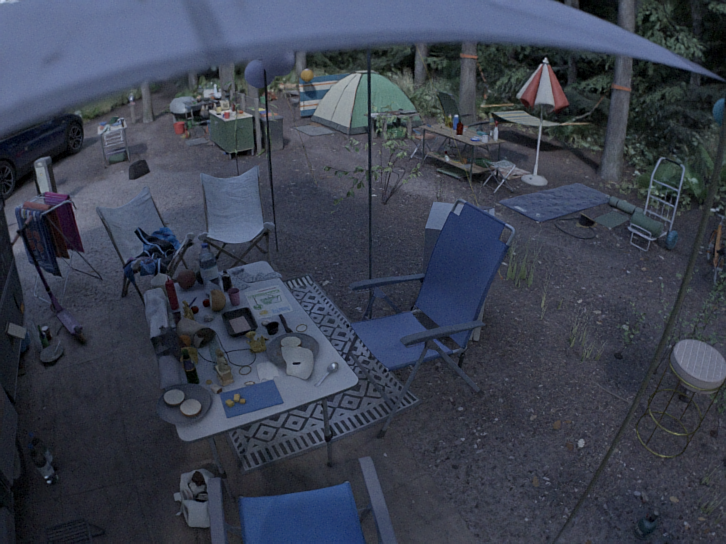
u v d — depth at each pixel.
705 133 5.694
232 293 2.578
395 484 2.332
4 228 2.925
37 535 1.807
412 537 2.041
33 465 2.222
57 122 8.122
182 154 8.042
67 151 8.814
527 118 8.342
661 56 0.804
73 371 3.015
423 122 9.411
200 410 1.851
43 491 2.074
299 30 0.363
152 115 11.367
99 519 1.993
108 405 2.753
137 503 2.129
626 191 6.375
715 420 2.336
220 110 7.797
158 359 2.155
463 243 2.715
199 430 1.779
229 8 0.352
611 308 3.700
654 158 7.901
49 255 3.523
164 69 0.298
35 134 7.374
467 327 2.490
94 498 2.107
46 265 3.636
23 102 0.249
